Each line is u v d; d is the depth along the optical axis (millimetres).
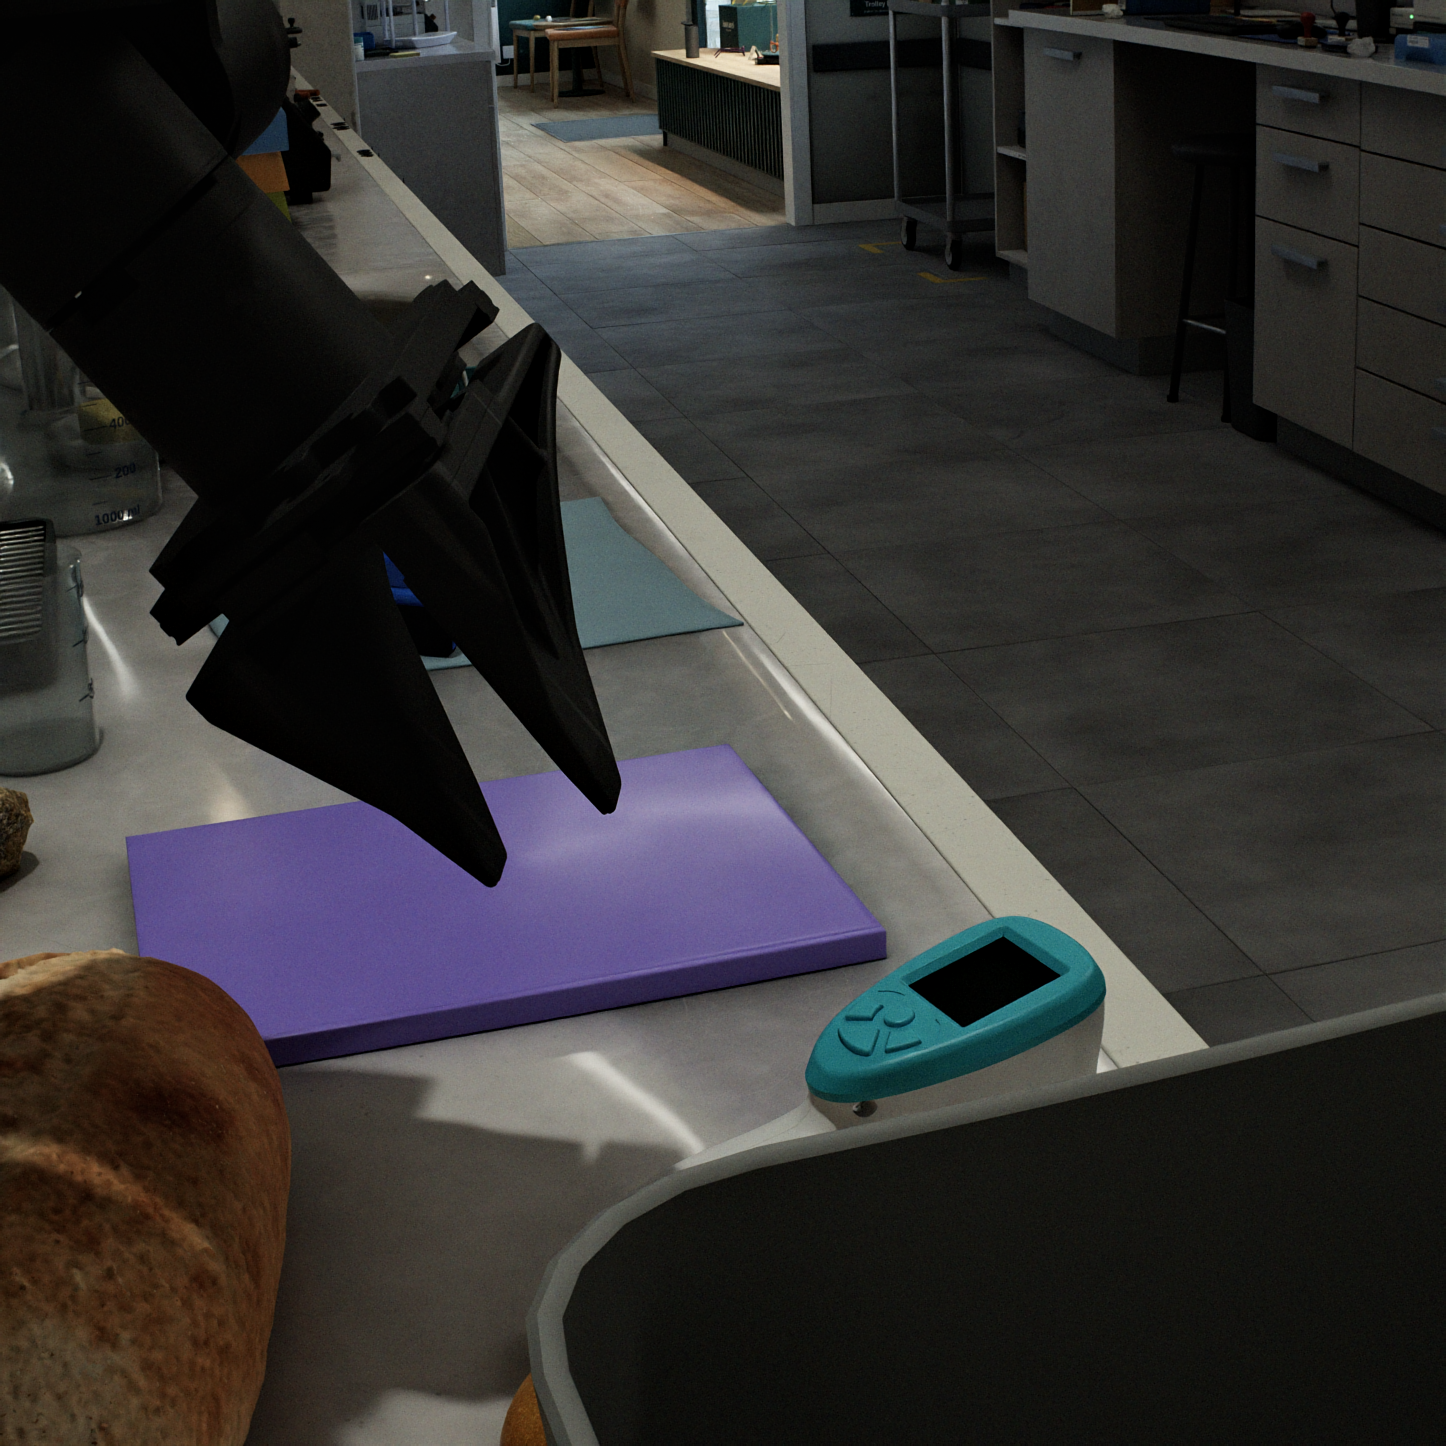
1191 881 2807
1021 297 6573
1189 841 2920
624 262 7469
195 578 466
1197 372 5541
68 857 793
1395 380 4162
